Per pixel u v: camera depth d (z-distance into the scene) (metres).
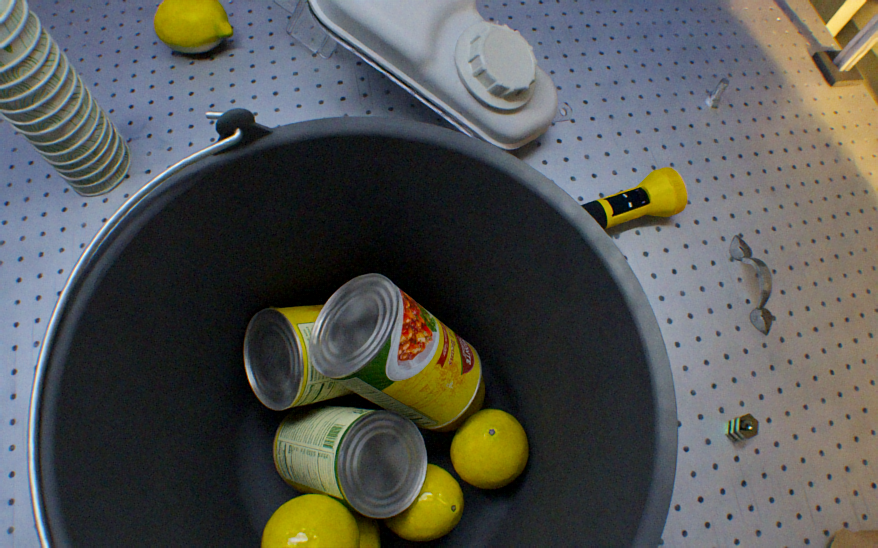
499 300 0.398
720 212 0.597
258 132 0.275
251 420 0.472
